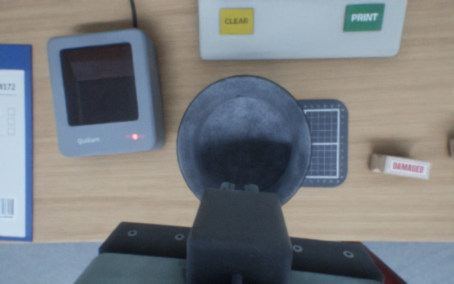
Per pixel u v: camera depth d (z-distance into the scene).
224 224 0.081
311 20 0.363
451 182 0.387
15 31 0.432
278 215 0.088
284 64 0.398
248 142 0.396
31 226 0.444
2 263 1.452
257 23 0.370
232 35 0.377
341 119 0.393
